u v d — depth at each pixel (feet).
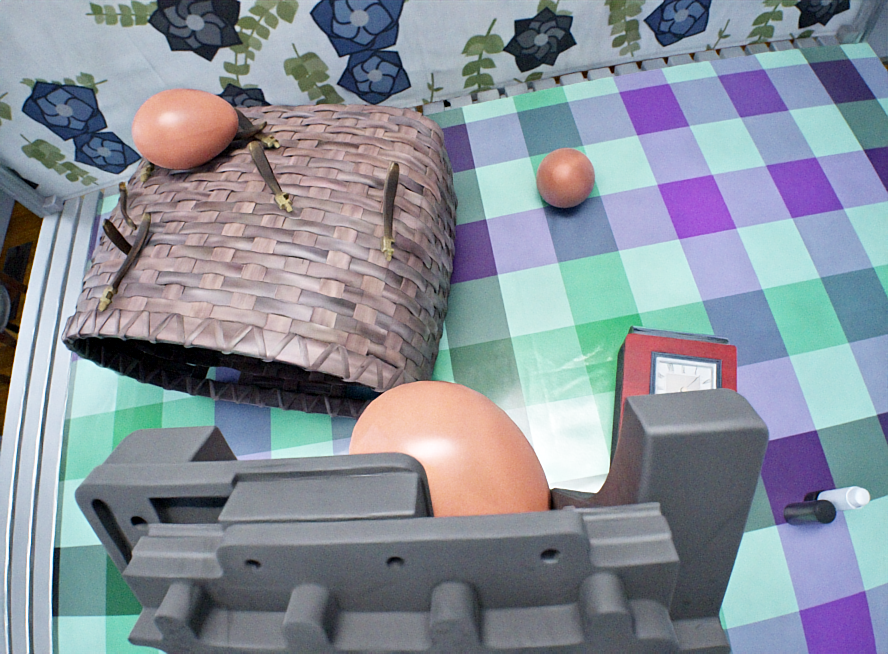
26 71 1.557
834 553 1.234
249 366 1.687
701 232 1.643
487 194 1.825
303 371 1.654
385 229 1.149
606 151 1.818
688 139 1.786
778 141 1.729
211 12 1.532
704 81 1.877
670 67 1.926
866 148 1.666
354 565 0.212
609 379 1.511
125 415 1.715
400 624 0.221
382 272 1.145
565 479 1.425
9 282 4.290
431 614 0.207
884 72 1.781
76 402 1.767
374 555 0.209
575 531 0.198
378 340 1.120
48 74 1.594
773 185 1.667
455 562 0.208
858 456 1.313
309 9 1.587
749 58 1.891
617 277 1.629
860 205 1.590
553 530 0.199
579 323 1.591
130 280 1.109
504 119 1.943
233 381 1.699
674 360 1.383
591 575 0.209
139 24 1.514
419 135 1.342
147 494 0.254
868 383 1.380
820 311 1.483
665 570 0.207
